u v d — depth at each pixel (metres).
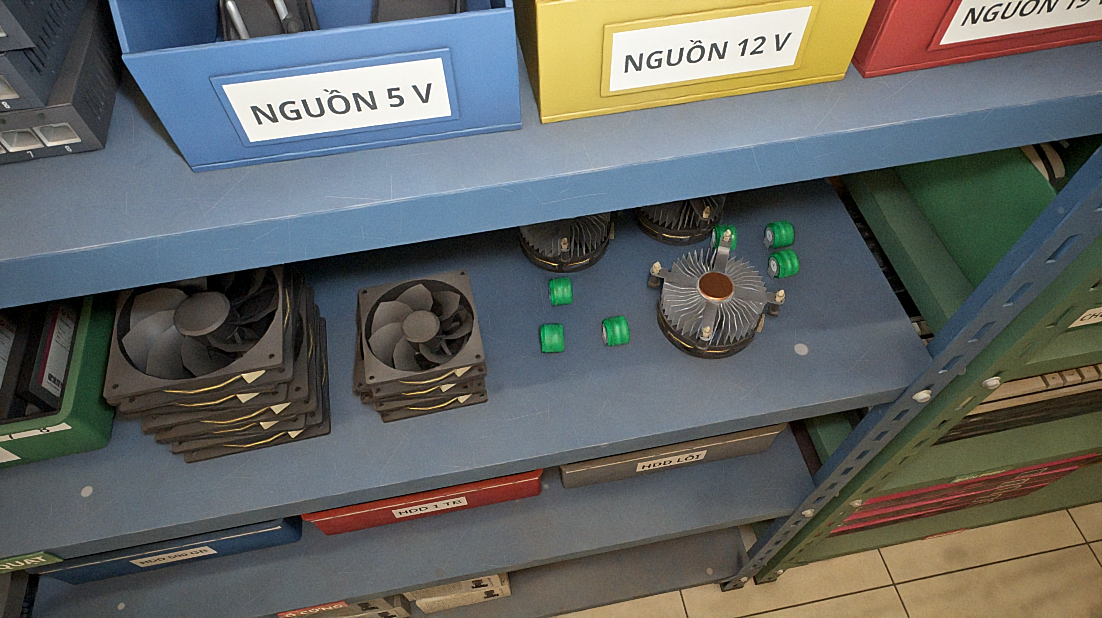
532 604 1.177
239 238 0.293
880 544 1.219
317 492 0.551
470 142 0.310
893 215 0.697
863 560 1.316
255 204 0.292
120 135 0.318
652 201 0.324
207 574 0.846
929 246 0.674
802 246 0.678
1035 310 0.522
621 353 0.615
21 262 0.281
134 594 0.835
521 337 0.627
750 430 0.845
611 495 0.889
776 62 0.308
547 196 0.308
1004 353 0.561
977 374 0.597
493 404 0.590
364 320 0.551
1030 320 0.528
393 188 0.295
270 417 0.529
